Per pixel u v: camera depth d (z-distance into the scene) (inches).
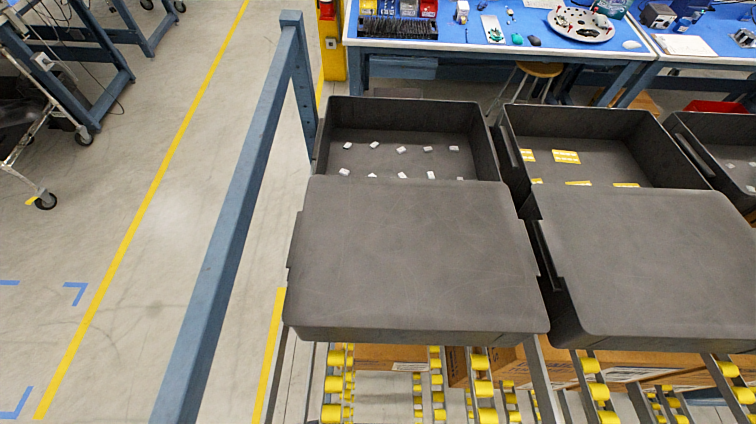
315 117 31.24
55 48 102.52
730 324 18.29
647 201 23.71
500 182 24.21
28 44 101.98
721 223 22.73
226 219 14.51
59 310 69.57
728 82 107.62
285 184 90.45
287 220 84.08
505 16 77.76
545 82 109.07
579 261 20.39
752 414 19.94
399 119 32.50
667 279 19.87
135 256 77.00
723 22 80.40
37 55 77.30
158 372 63.88
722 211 23.42
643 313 18.48
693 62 72.19
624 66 75.26
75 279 73.40
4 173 88.75
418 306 18.20
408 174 29.91
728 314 18.65
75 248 77.52
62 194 85.76
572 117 31.92
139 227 81.28
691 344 19.62
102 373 63.40
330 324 17.35
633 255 20.83
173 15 128.33
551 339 21.06
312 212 21.84
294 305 17.90
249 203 15.92
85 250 77.34
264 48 126.31
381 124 33.05
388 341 20.35
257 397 62.18
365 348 40.18
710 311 18.72
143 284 73.39
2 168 71.58
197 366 11.56
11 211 82.35
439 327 17.48
